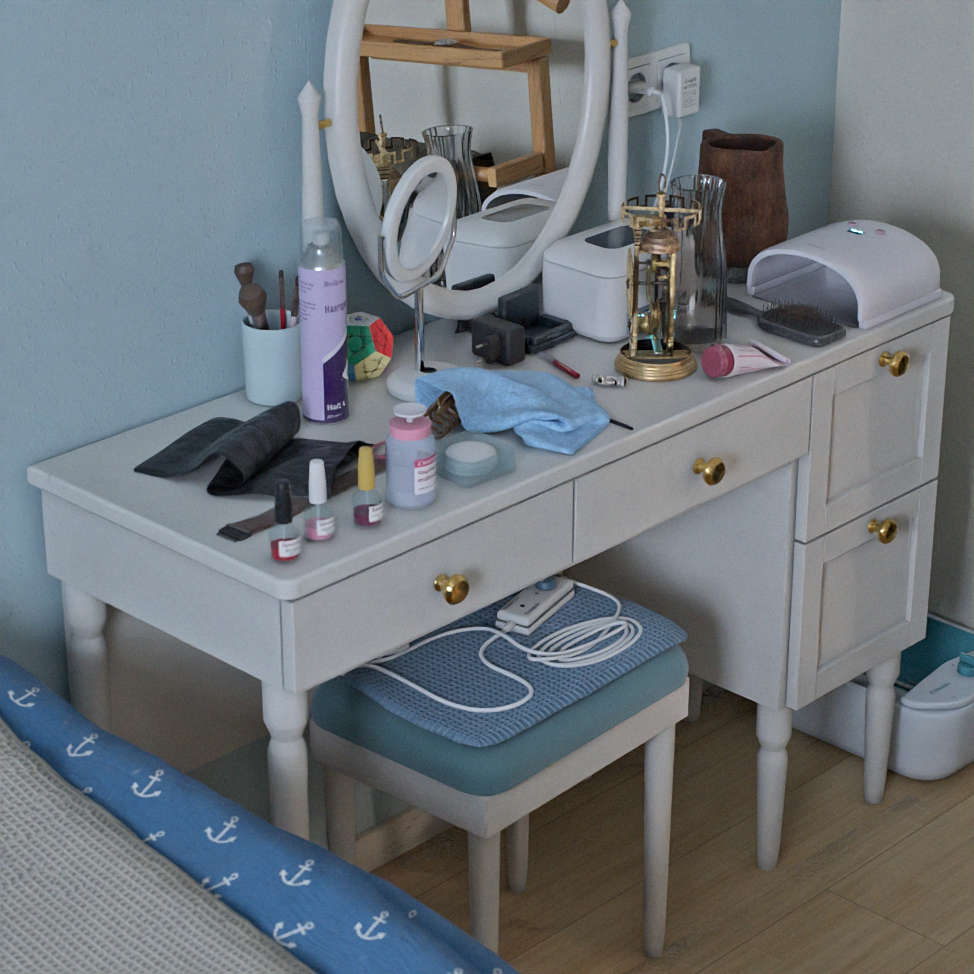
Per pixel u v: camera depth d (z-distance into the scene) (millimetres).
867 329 3262
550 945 3372
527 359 3172
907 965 3332
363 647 2735
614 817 3657
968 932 3399
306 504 2783
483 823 2948
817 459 3256
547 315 3247
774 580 3333
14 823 2490
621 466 2968
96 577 2875
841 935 3393
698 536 3405
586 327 3218
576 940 3382
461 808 2965
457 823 2978
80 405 2933
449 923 2335
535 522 2884
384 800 3526
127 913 2360
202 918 2341
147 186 2911
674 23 3494
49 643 3003
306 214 2994
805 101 3758
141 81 2862
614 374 3127
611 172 3370
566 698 3001
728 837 3609
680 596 3462
